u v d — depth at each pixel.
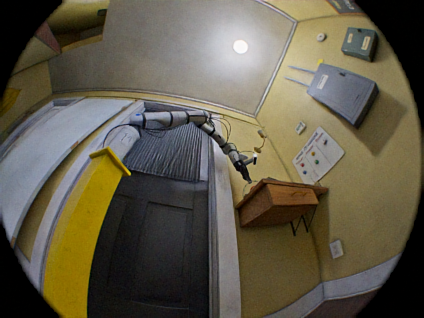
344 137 0.547
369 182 0.322
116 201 0.622
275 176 1.042
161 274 0.428
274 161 1.216
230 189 0.788
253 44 1.195
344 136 0.547
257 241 0.585
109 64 1.237
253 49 1.250
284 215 0.550
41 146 0.378
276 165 1.174
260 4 0.698
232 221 0.630
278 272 0.450
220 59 1.398
